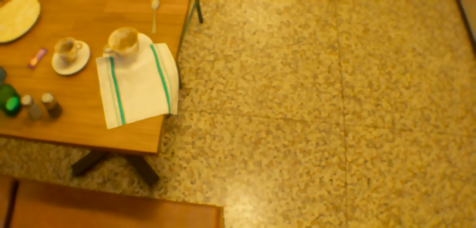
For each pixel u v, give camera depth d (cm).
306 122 178.9
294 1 215.6
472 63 200.2
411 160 170.5
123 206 110.9
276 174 166.8
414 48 202.8
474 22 197.5
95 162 164.2
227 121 178.3
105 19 108.8
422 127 178.9
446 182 165.1
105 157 168.5
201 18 201.3
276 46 199.4
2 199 109.5
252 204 160.4
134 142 90.4
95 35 105.8
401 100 186.0
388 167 168.8
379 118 180.7
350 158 170.8
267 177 166.1
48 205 109.7
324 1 216.7
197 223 109.3
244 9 211.4
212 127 176.8
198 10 194.0
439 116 182.2
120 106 94.8
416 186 164.4
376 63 196.4
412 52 201.3
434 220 156.5
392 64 196.5
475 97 188.7
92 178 163.6
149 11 110.2
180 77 178.8
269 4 213.8
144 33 106.1
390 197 162.0
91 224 107.7
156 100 95.4
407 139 175.7
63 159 167.3
